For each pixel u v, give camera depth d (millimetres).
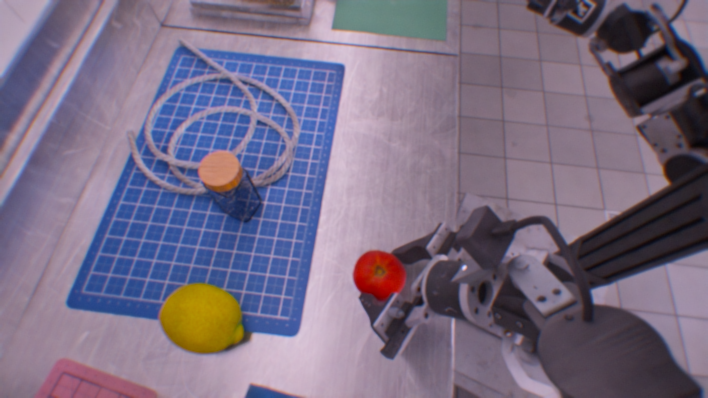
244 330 461
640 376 197
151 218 520
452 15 700
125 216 521
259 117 584
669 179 536
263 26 680
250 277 488
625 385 197
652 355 202
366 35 675
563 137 1688
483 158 1636
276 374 444
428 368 449
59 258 497
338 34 675
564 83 1818
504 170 1612
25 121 459
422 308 367
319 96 613
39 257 480
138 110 599
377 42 668
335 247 509
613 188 1584
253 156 564
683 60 489
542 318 249
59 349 451
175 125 585
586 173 1612
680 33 1972
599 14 511
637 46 528
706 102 490
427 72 641
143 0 621
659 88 514
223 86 618
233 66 636
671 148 517
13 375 439
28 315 467
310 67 638
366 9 703
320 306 477
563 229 1503
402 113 604
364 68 643
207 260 496
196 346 400
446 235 430
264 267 494
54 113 477
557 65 1866
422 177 556
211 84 620
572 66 1865
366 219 527
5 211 428
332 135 581
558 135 1692
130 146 559
